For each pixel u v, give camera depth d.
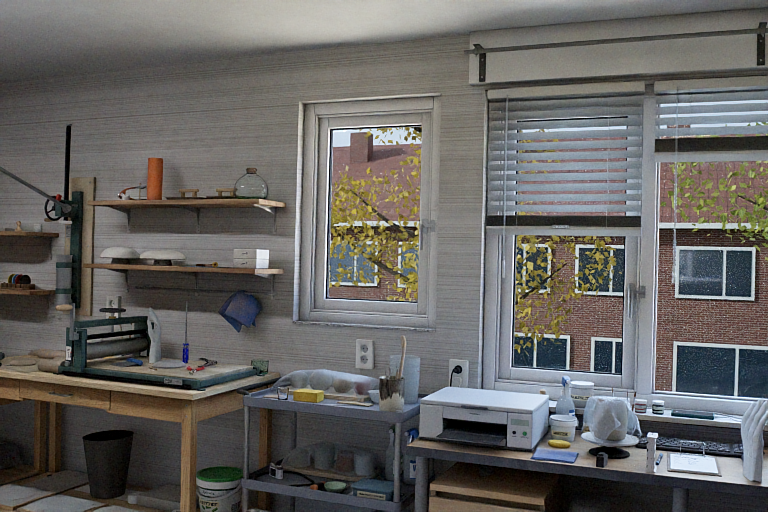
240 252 3.591
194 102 3.929
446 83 3.410
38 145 4.342
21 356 3.976
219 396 3.277
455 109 3.393
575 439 2.956
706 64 2.951
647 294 3.123
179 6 3.070
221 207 3.827
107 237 4.135
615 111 3.124
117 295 4.102
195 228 3.914
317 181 3.745
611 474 2.523
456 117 3.390
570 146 3.201
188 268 3.601
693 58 2.970
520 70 3.233
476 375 3.338
